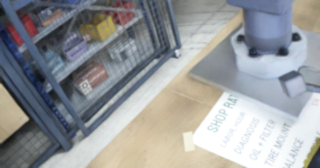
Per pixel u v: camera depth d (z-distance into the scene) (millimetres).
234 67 617
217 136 513
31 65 1766
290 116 486
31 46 1409
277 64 534
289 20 516
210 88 613
